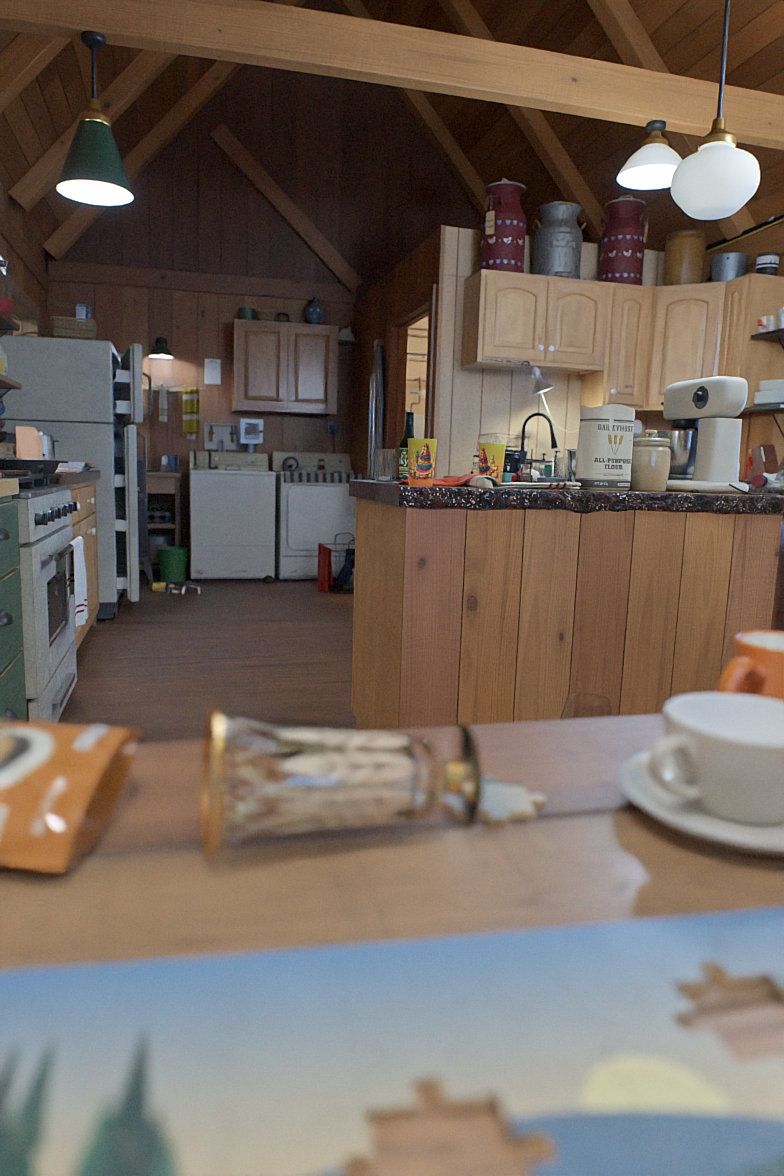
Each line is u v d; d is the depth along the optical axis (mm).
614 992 321
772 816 466
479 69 3093
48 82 4437
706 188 2371
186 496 7123
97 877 408
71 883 401
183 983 318
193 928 366
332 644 4358
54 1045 281
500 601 2194
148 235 6698
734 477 2376
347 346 7267
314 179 6961
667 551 2302
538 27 5268
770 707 529
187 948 351
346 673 3754
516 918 383
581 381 5217
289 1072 273
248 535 6522
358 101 6946
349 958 339
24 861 400
